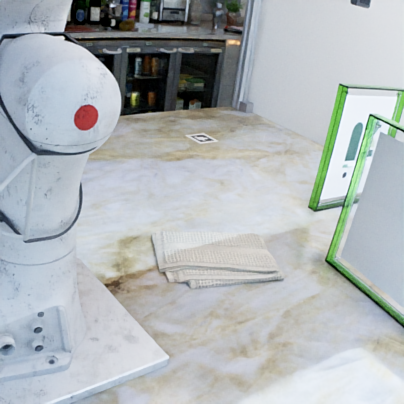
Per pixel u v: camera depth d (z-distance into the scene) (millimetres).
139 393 613
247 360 674
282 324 744
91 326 687
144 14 3528
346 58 1327
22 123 405
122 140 1358
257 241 906
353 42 1288
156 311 751
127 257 869
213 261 842
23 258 550
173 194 1093
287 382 641
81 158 460
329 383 642
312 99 1486
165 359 646
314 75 1450
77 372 613
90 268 833
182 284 814
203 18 4195
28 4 438
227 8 4264
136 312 746
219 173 1217
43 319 588
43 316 586
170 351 681
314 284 841
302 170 1294
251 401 611
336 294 820
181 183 1146
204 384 632
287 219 1040
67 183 506
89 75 395
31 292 572
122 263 852
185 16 3772
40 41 421
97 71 401
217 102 3757
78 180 528
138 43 3146
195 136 1438
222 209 1052
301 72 1491
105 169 1180
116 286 797
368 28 1228
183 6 3705
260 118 1679
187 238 899
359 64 1295
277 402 611
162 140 1384
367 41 1246
